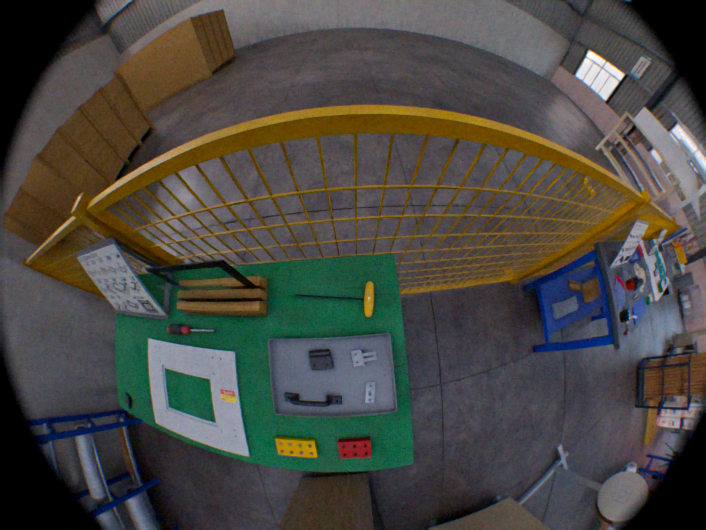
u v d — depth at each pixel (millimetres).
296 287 543
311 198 1604
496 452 912
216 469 798
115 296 404
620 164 3072
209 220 1534
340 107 214
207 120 2209
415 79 2595
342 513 508
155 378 399
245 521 594
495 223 1575
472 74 3118
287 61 3079
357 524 423
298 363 472
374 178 1687
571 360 1129
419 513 735
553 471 675
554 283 1204
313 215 1548
